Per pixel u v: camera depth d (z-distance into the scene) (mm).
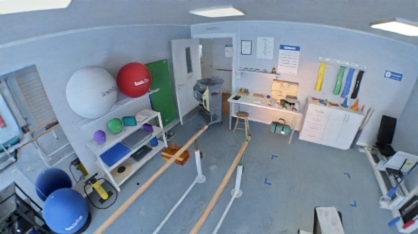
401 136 1827
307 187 2021
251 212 1803
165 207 1913
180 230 1627
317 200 1794
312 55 2512
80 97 1298
